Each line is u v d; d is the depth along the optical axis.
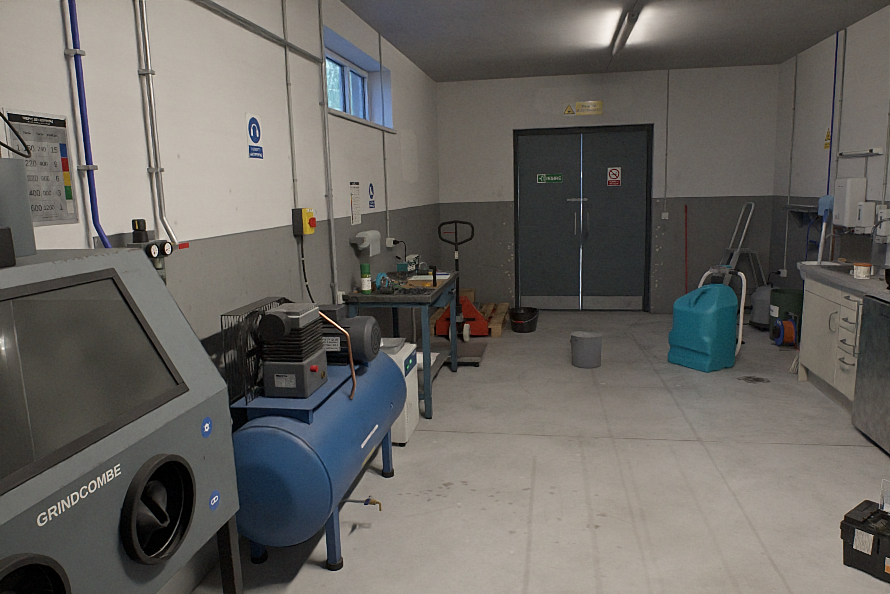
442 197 7.511
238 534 2.750
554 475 3.300
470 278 7.624
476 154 7.352
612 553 2.578
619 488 3.133
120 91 1.992
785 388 4.548
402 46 5.399
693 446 3.602
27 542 0.861
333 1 3.918
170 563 1.191
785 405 4.204
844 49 5.074
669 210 7.079
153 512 1.191
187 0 2.354
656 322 6.853
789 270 6.370
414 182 6.195
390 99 5.334
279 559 2.604
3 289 1.003
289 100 3.248
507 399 4.511
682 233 7.097
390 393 3.155
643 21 4.764
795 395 4.392
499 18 4.587
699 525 2.765
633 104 6.950
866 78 4.733
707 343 4.933
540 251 7.538
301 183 3.440
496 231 7.468
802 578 2.360
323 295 3.772
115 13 1.963
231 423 1.451
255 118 2.901
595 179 7.280
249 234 2.855
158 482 1.176
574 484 3.192
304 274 3.406
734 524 2.761
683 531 2.722
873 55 4.619
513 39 5.257
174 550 1.168
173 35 2.270
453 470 3.396
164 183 2.227
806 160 5.919
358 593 2.368
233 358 2.714
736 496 3.008
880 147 4.501
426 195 6.771
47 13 1.693
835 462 3.326
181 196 2.330
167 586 2.236
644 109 6.939
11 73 1.581
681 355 5.191
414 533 2.779
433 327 6.489
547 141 7.301
